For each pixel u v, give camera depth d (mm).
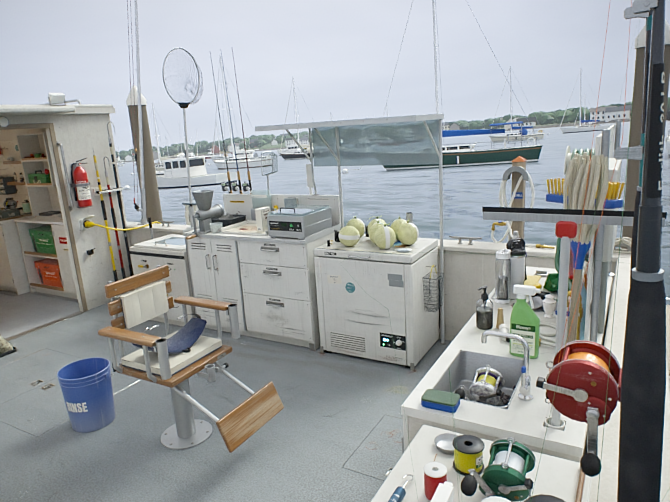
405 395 3352
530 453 1214
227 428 2589
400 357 3700
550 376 1007
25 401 3608
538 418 1516
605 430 1570
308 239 3908
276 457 2810
